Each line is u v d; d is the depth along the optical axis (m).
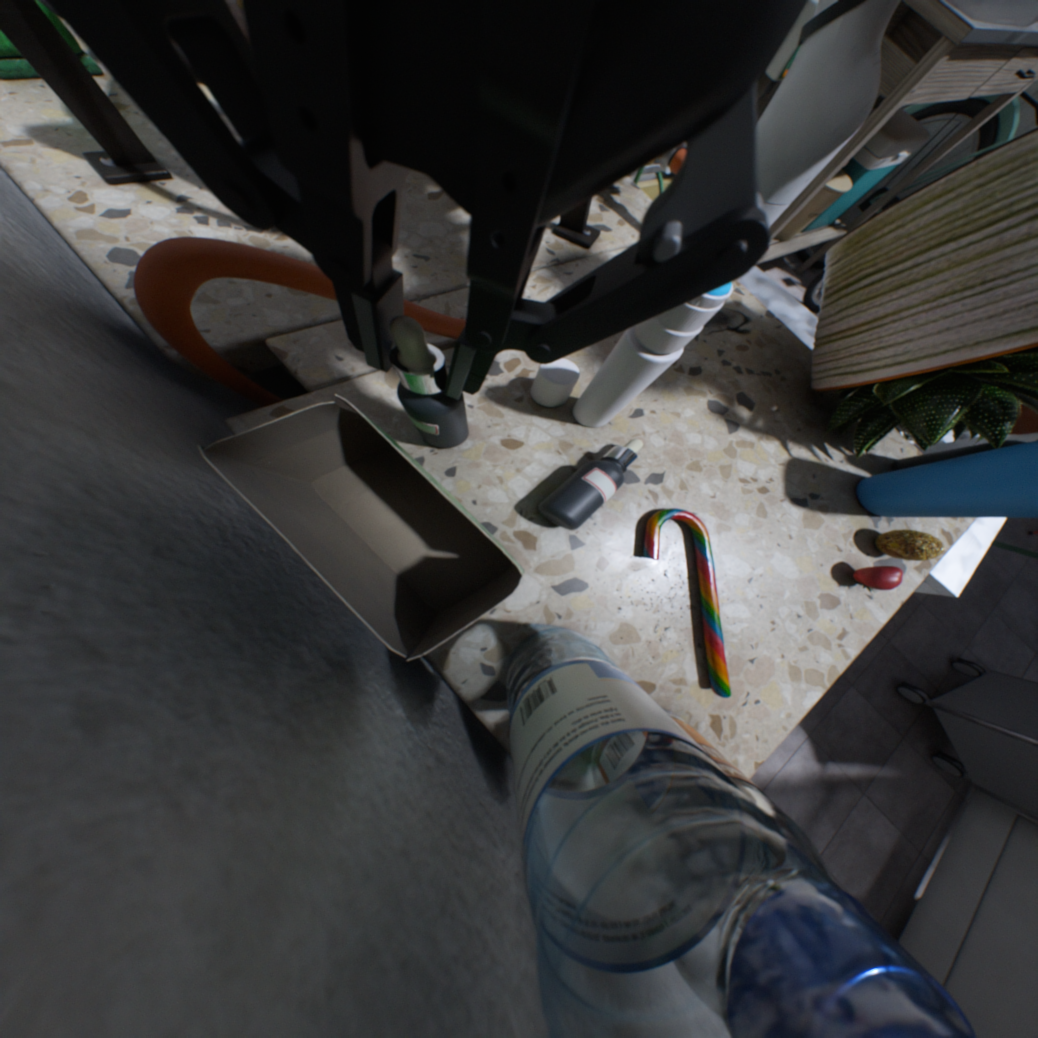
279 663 0.096
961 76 0.790
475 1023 0.068
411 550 0.161
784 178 0.333
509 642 0.160
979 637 1.278
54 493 0.078
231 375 0.160
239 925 0.051
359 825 0.079
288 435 0.113
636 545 0.189
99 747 0.053
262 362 0.194
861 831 0.969
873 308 0.178
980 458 0.177
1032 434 0.378
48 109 0.190
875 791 1.013
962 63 0.745
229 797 0.062
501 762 0.162
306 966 0.054
